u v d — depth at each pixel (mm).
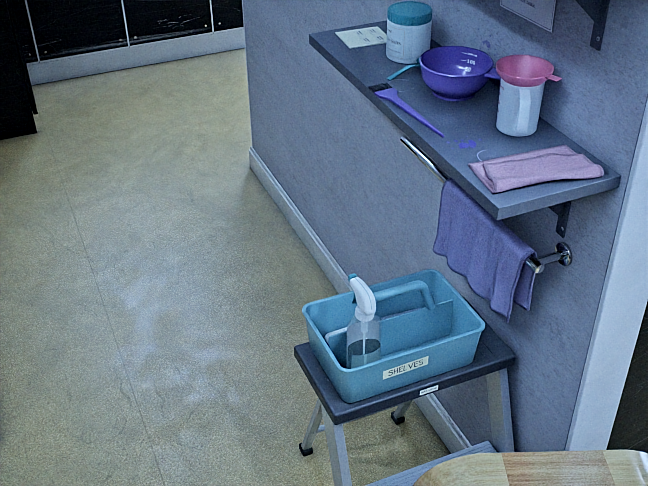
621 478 1422
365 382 1554
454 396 2046
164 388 2308
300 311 2564
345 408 1572
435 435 2162
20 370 2371
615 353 1498
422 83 1553
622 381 1559
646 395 1722
